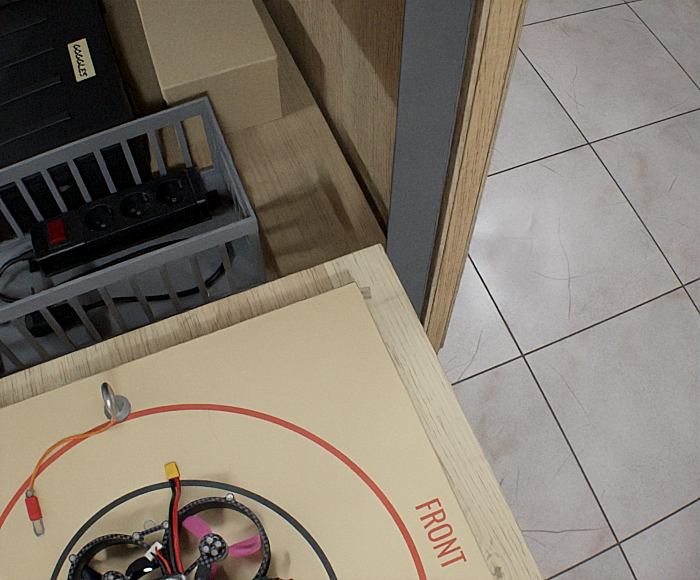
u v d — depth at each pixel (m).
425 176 0.682
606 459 1.018
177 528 0.480
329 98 1.034
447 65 0.560
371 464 0.541
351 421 0.557
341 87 0.955
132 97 0.951
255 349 0.585
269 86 0.988
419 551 0.511
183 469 0.539
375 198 0.987
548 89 1.344
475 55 0.558
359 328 0.593
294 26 1.080
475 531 0.542
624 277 1.156
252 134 1.038
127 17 1.164
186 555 0.509
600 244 1.185
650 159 1.269
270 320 0.596
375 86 0.820
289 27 1.113
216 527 0.519
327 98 1.045
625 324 1.117
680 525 0.967
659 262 1.169
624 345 1.101
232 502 0.505
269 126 1.044
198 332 0.620
